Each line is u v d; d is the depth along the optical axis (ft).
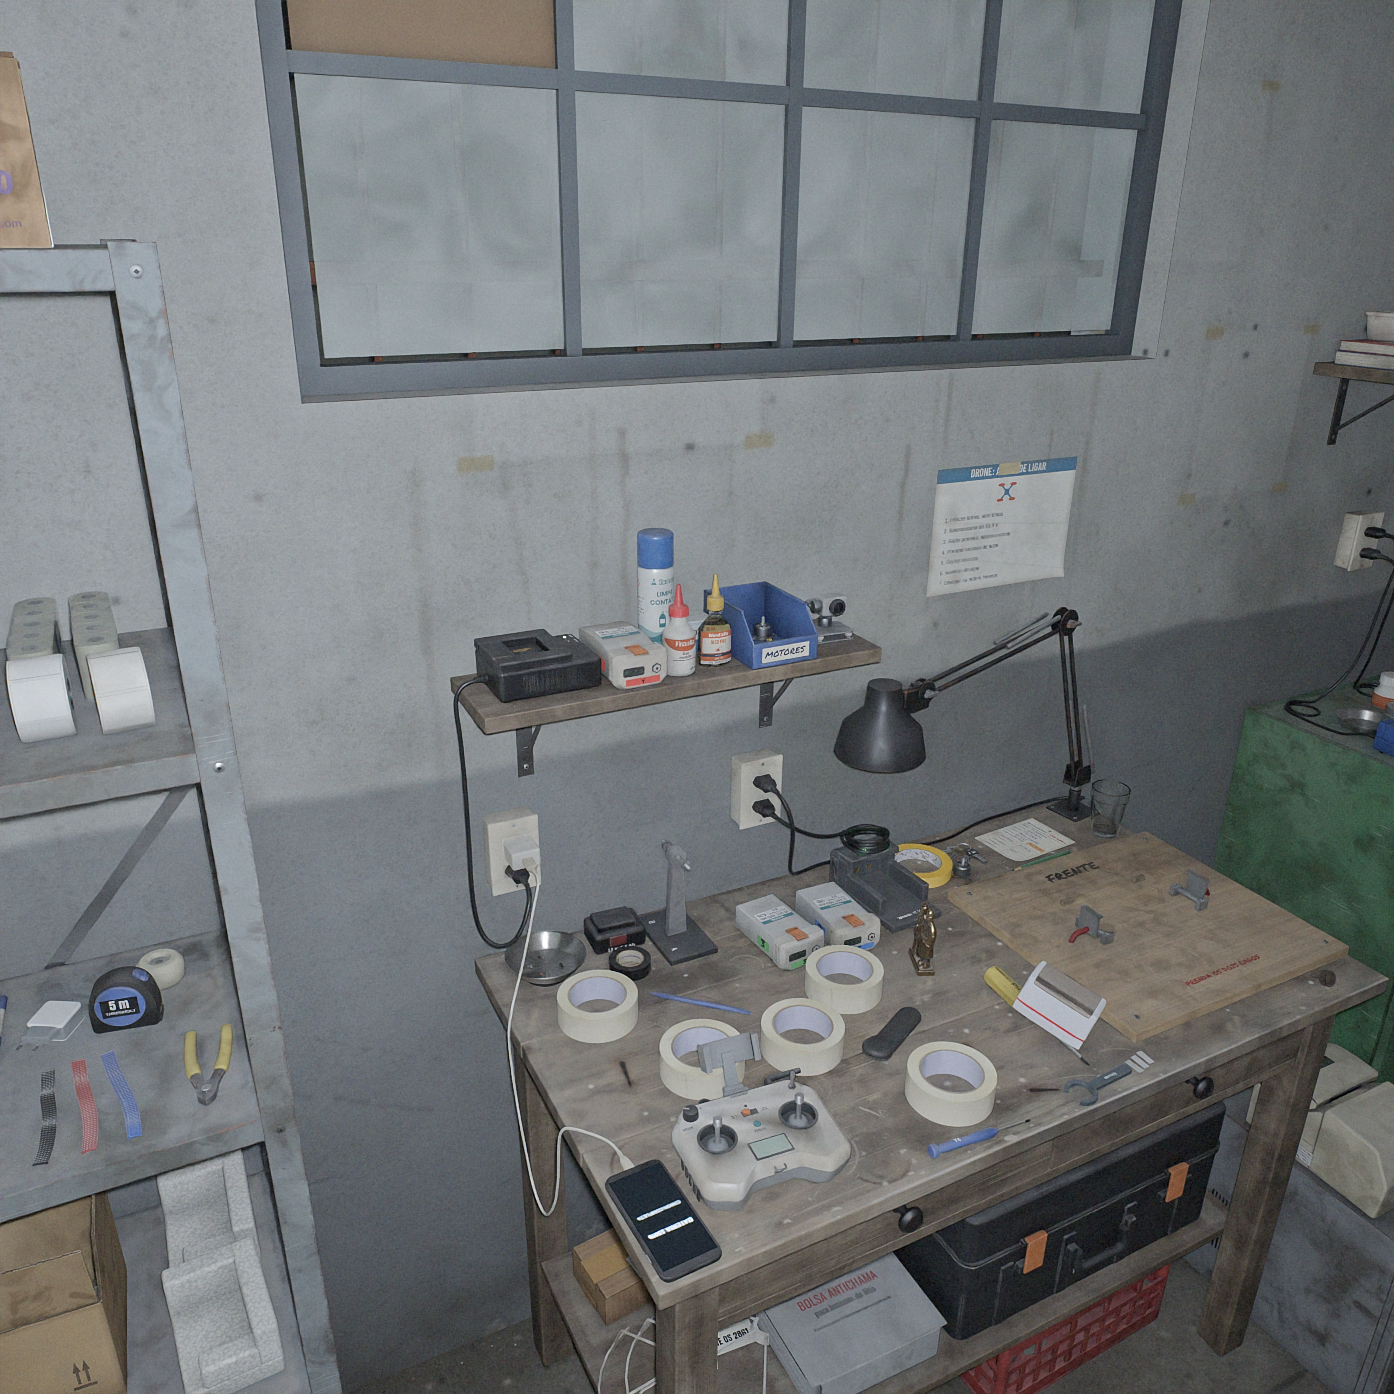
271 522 4.420
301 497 4.439
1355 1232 5.876
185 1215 4.996
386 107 8.469
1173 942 5.592
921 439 5.713
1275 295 6.511
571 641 4.986
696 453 5.163
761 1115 4.344
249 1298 4.415
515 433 4.744
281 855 4.917
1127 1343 6.484
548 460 4.851
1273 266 6.424
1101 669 6.936
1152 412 6.384
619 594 5.233
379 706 4.887
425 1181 5.906
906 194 10.724
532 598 5.040
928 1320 5.443
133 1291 4.735
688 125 9.553
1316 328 6.766
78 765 3.194
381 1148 5.703
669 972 5.434
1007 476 6.056
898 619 6.054
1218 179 6.015
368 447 4.490
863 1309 5.498
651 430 5.022
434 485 4.664
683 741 5.686
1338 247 6.613
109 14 3.642
